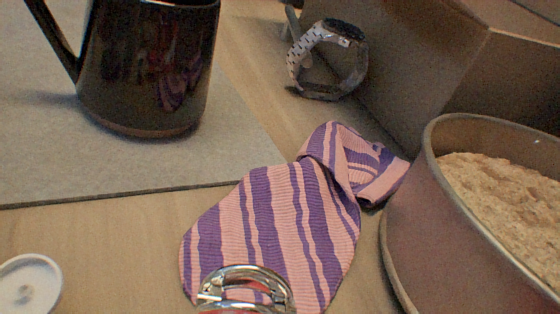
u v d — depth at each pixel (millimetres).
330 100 412
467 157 312
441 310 194
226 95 345
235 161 279
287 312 144
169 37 229
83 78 250
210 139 290
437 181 201
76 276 183
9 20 328
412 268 213
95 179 226
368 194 280
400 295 216
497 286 170
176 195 242
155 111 251
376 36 411
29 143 232
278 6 609
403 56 377
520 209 251
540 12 469
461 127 305
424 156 224
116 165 240
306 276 221
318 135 296
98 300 178
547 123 409
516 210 250
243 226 235
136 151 255
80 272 185
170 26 225
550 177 340
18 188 206
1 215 195
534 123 401
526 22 477
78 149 240
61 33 251
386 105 395
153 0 217
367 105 421
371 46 418
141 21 220
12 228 192
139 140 264
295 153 317
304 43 370
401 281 220
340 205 272
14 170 214
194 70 251
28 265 154
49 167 223
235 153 286
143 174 241
